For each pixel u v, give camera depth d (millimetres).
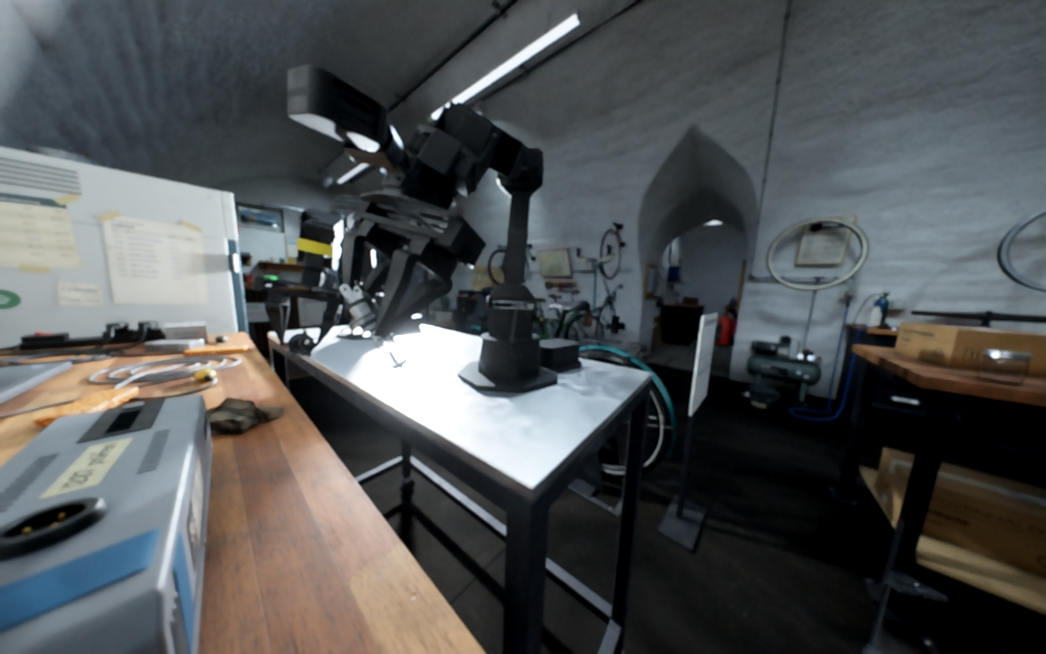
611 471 1490
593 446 367
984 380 820
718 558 1102
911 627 599
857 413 1391
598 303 4587
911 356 1134
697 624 878
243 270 4874
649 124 2721
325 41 2030
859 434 1392
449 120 256
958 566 891
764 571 1057
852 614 923
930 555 926
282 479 299
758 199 2819
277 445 360
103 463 187
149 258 969
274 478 300
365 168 4793
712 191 3453
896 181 2260
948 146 2018
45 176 813
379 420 439
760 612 918
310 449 354
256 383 569
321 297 498
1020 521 882
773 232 2911
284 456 338
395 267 213
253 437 376
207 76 1905
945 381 823
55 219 832
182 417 253
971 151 1982
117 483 171
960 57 1721
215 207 1072
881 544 1195
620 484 1505
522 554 263
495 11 1936
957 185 2119
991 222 2124
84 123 1477
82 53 1177
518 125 3172
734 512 1341
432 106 3066
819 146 2336
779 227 2858
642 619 885
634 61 2263
